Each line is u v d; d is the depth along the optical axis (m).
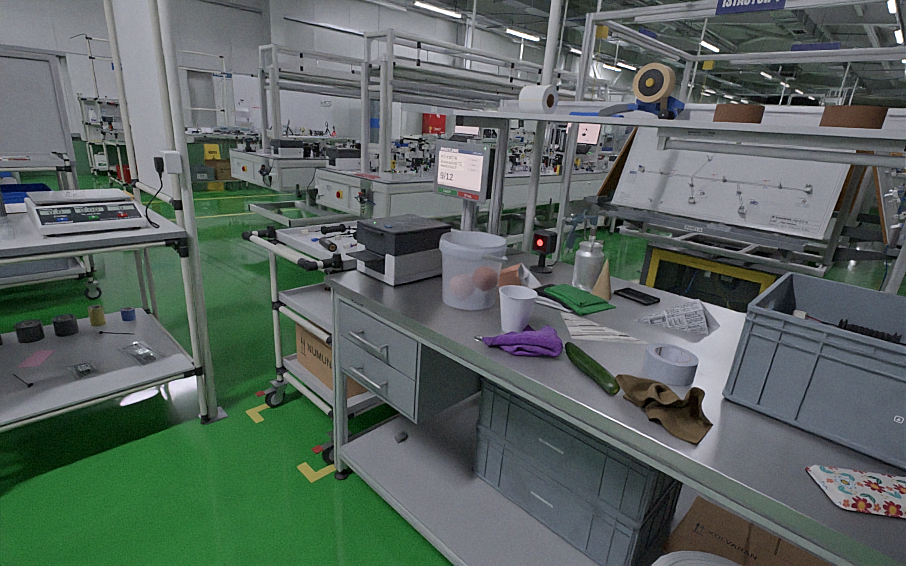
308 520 1.660
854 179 2.634
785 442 0.871
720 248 3.037
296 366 2.232
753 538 1.487
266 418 2.192
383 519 1.686
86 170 8.679
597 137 6.163
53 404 1.707
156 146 2.020
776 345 0.904
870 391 0.821
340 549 1.558
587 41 3.054
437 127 14.043
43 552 1.476
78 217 1.690
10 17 7.546
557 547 1.434
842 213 2.698
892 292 2.243
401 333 1.382
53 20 7.906
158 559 1.480
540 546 1.433
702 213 2.860
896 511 0.710
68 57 8.036
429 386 1.406
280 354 2.212
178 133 1.748
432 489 1.625
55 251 1.582
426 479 1.668
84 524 1.583
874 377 0.814
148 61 1.876
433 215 4.074
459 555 1.384
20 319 2.980
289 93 9.539
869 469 0.813
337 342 1.654
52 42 7.971
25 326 2.100
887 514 0.709
